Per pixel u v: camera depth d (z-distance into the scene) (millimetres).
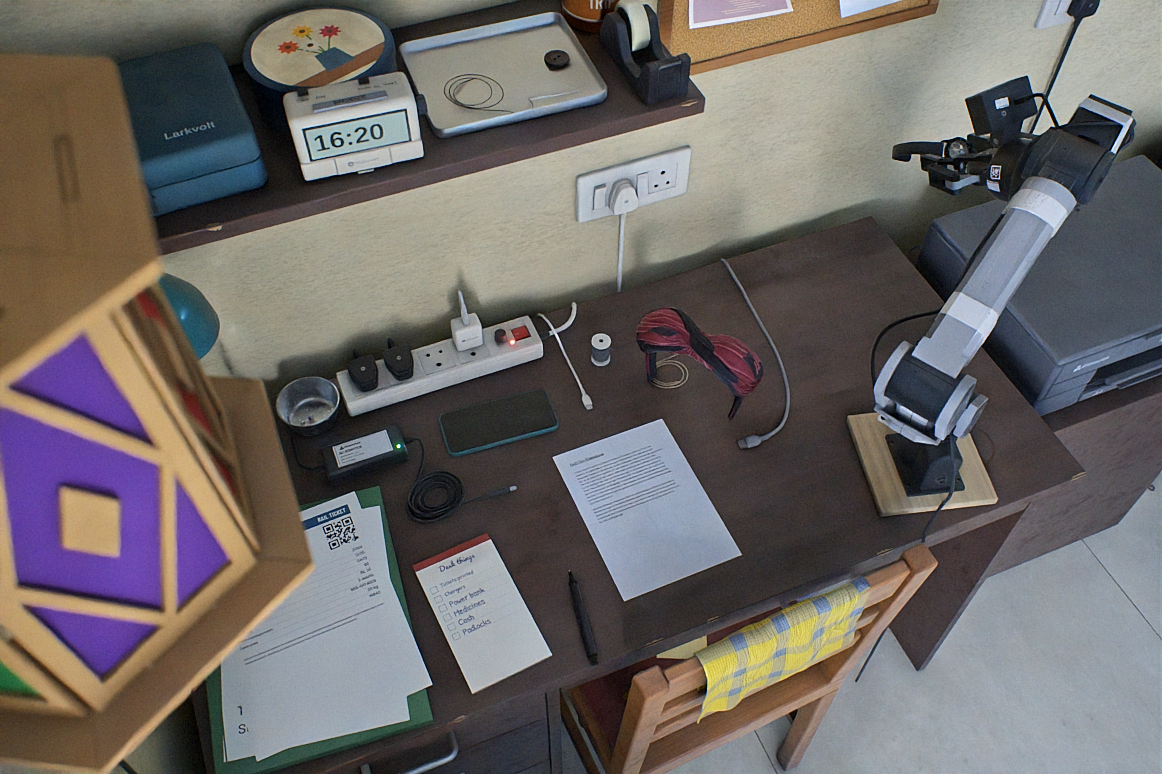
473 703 1226
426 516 1372
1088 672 2036
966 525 1395
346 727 1196
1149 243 1656
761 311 1604
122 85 1010
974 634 2084
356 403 1456
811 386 1516
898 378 1051
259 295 1405
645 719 1192
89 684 379
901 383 1050
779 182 1650
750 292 1628
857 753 1938
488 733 1371
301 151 989
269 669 1237
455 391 1507
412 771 1280
